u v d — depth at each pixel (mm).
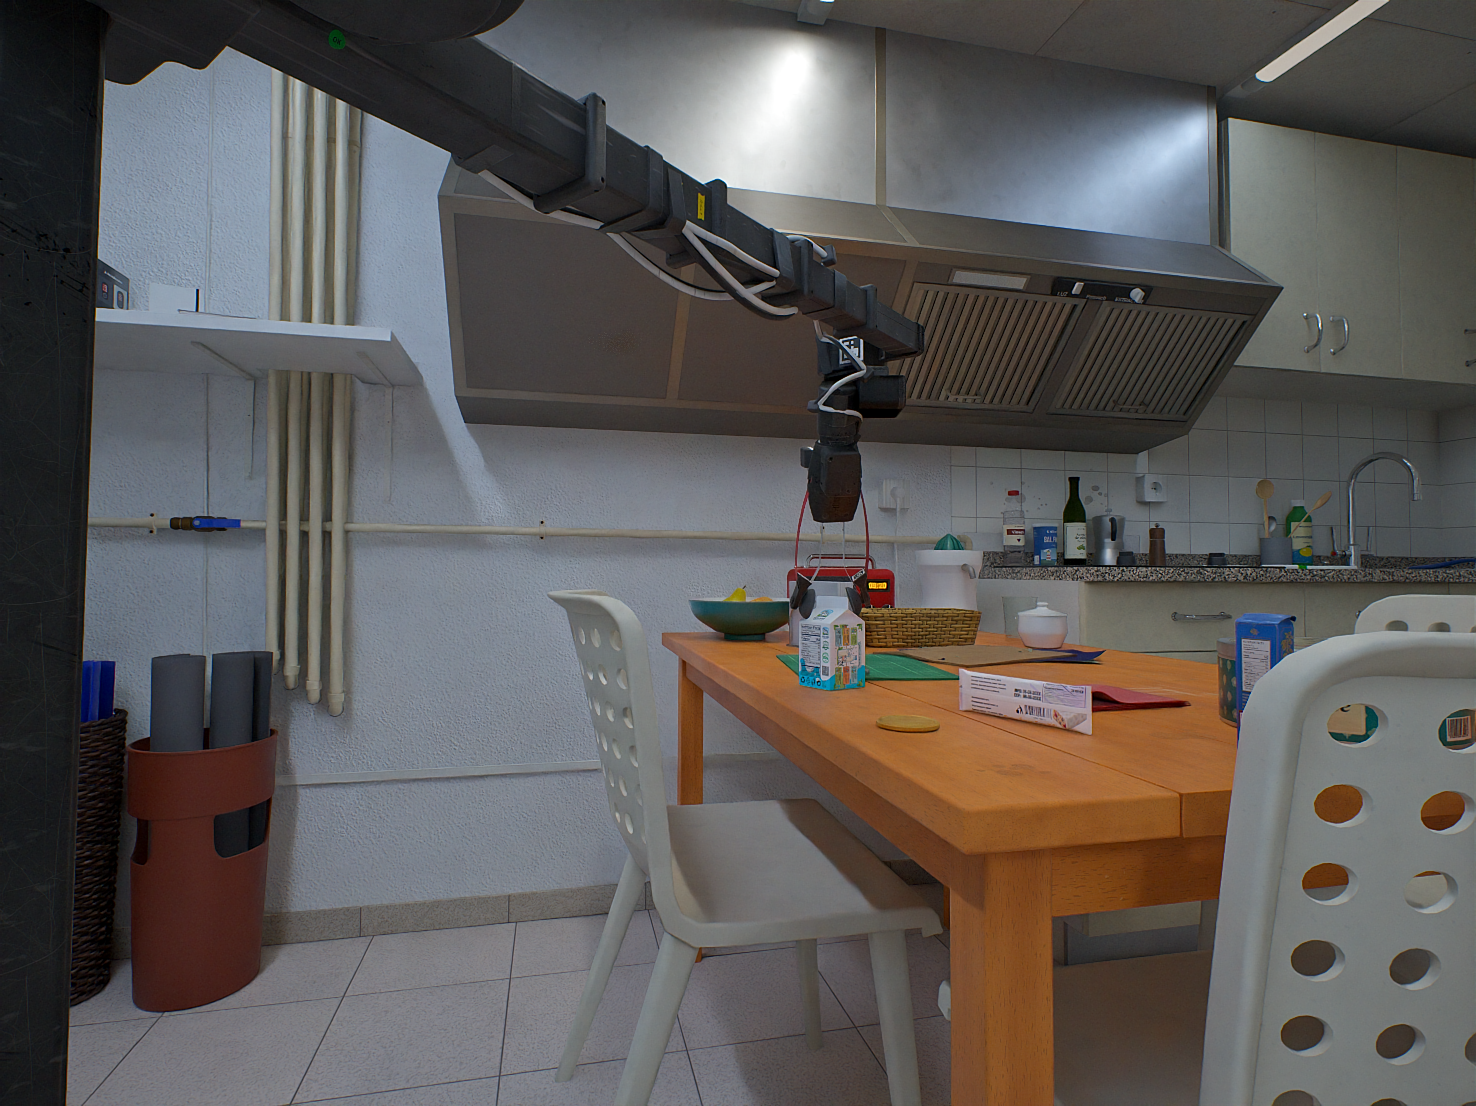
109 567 1779
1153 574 1691
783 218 1713
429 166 1971
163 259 1827
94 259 319
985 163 1973
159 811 1536
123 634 1781
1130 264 1875
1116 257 1899
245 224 1869
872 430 2112
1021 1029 521
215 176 1858
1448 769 444
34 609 300
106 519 1734
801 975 1429
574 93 1741
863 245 1685
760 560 2132
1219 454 2485
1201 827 518
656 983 948
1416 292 2284
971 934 536
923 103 1939
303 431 1856
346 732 1880
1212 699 901
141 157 1824
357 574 1898
